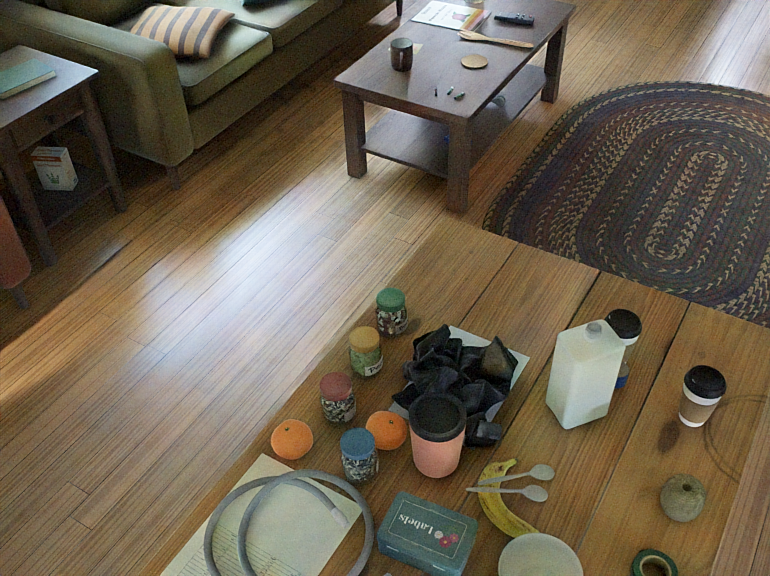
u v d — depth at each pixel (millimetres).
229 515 1251
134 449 2238
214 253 2844
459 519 1181
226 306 2645
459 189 2899
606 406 1349
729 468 1290
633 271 2706
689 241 2813
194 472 2177
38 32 2889
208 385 2400
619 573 1165
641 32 3996
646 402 1392
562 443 1334
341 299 2655
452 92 2780
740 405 1382
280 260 2806
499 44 3031
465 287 1615
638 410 1379
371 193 3078
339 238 2886
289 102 3591
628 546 1196
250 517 1239
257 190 3113
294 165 3230
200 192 3113
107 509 2101
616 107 3475
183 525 1241
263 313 2616
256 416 2311
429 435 1195
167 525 2062
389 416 1327
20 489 2152
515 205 2990
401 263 2779
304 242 2874
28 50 2772
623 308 1560
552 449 1326
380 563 1187
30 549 2022
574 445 1330
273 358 2472
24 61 2714
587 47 3896
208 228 2948
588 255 2773
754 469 2137
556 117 3441
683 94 3539
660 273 2697
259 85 3276
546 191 3046
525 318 1547
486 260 1673
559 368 1297
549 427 1358
